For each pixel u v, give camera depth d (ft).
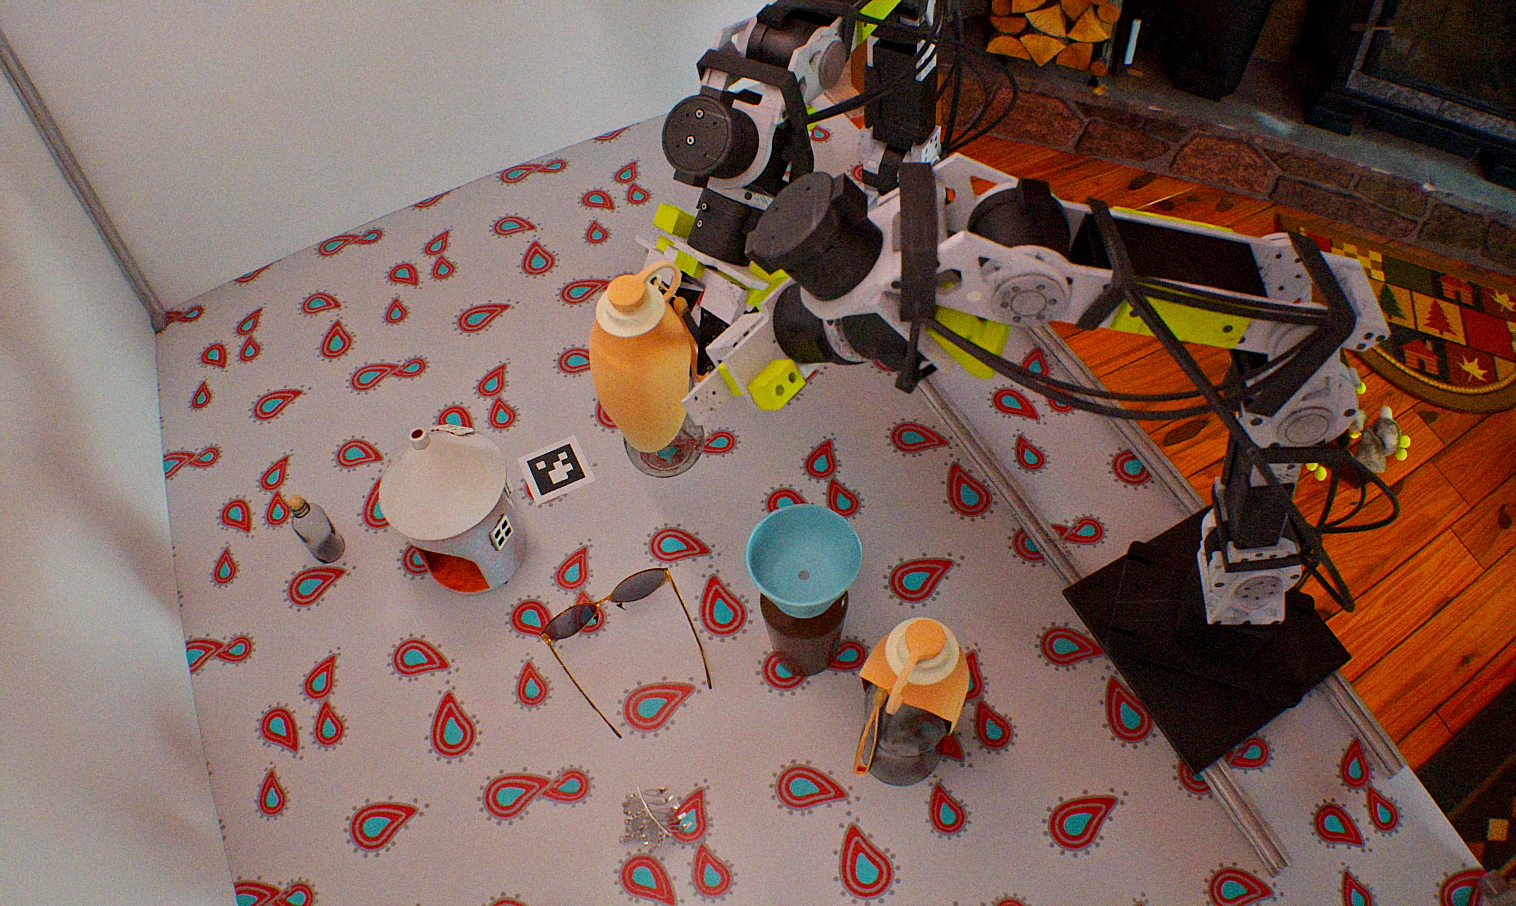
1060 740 2.916
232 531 3.535
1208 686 2.890
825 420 3.714
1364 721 2.774
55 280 3.137
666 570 3.211
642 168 4.695
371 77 4.055
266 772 2.946
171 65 3.524
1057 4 7.875
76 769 2.101
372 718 3.063
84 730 2.232
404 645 3.224
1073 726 2.940
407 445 2.979
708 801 2.870
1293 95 8.487
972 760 2.900
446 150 4.522
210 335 4.201
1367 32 7.249
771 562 2.799
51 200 3.303
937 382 3.711
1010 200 1.824
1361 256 8.170
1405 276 8.004
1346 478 6.550
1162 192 8.777
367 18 3.842
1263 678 2.853
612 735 3.011
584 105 4.707
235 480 3.684
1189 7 7.808
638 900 2.692
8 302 2.667
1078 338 7.705
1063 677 3.043
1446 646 5.846
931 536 3.388
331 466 3.701
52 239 3.212
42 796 1.891
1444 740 5.443
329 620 3.290
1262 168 8.374
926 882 2.683
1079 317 1.849
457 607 3.307
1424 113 7.571
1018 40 8.309
